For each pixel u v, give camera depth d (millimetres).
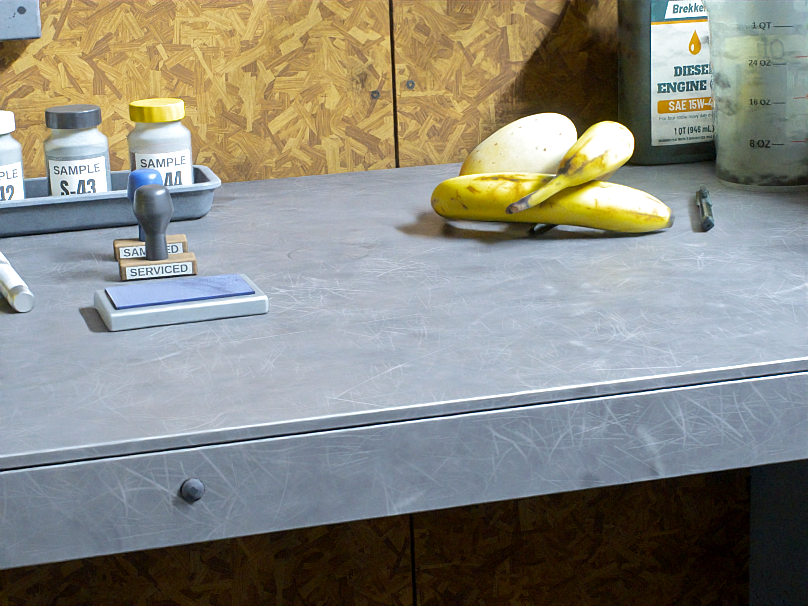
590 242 1230
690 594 1730
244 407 899
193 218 1355
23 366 986
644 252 1195
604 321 1031
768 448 953
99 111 1339
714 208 1324
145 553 1570
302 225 1322
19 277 1139
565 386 913
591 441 923
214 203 1417
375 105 1526
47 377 964
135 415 893
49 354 1008
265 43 1488
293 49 1495
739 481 1714
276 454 879
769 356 950
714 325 1013
